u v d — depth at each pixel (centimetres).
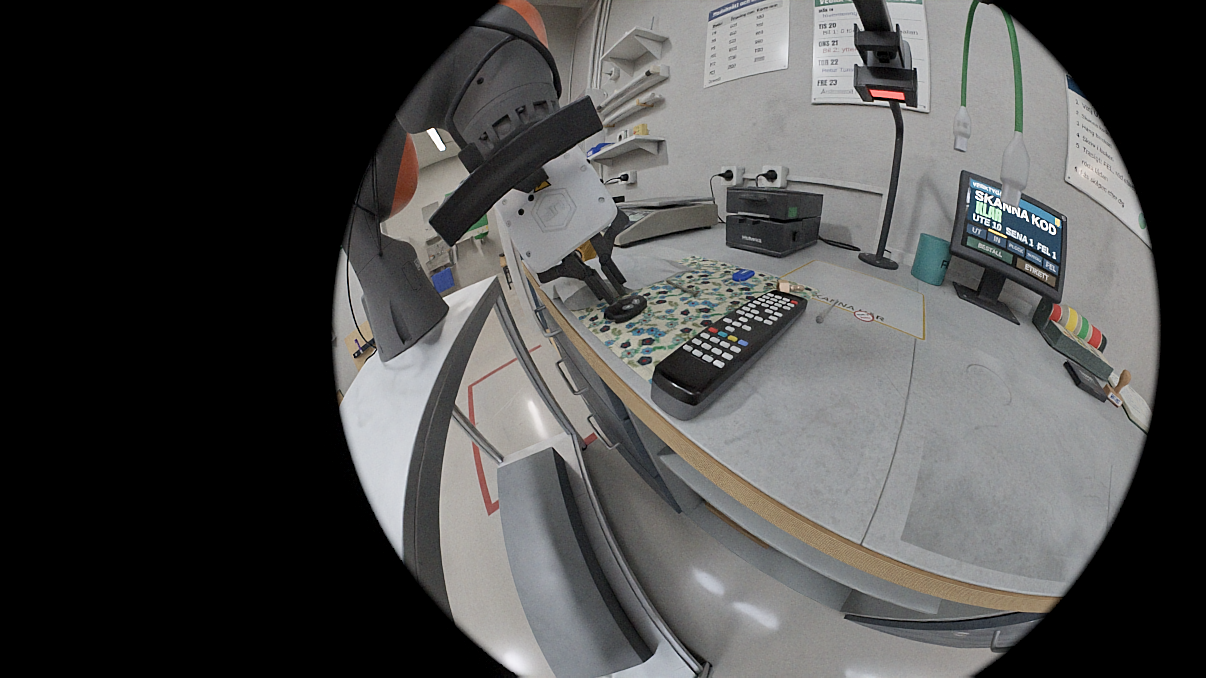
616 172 109.3
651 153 88.4
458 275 237.1
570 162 14.3
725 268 39.5
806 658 30.2
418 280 20.8
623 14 48.6
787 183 63.5
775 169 59.4
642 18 48.0
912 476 11.5
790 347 22.5
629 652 20.8
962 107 8.9
